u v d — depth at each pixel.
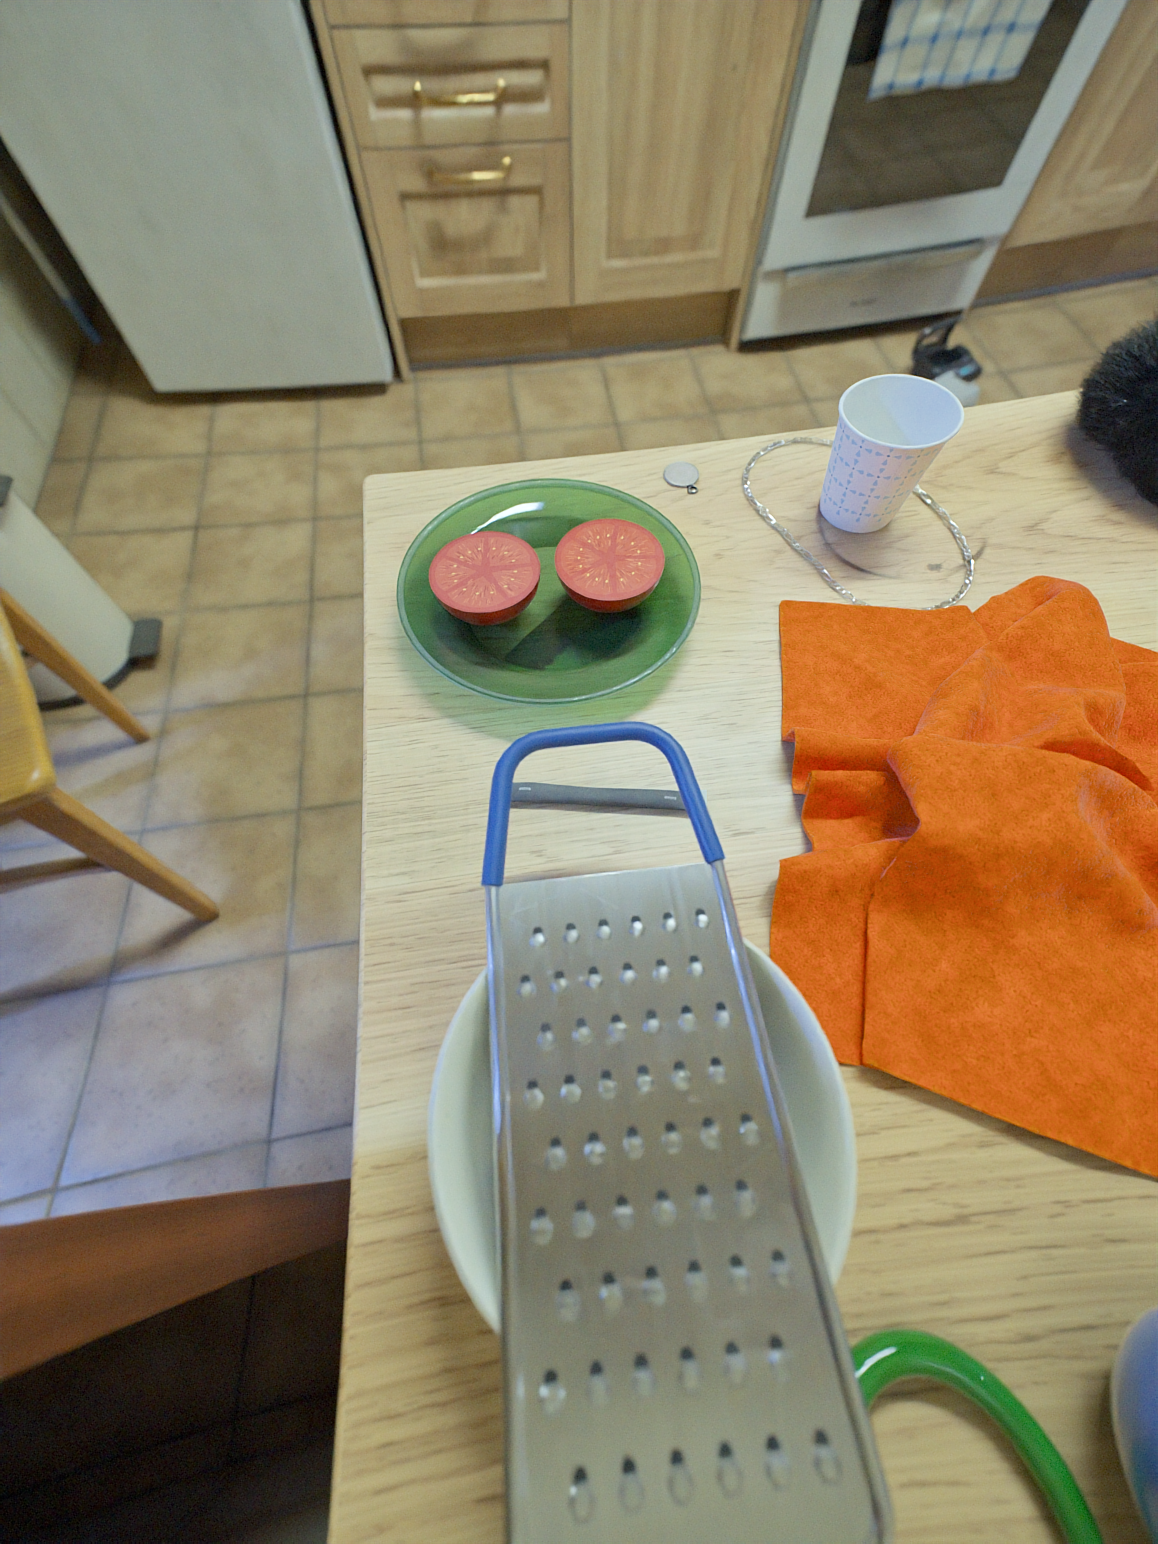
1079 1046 0.282
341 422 1.726
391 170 1.461
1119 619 0.404
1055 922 0.301
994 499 0.457
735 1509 0.181
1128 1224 0.260
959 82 1.420
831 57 1.409
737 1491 0.182
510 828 0.337
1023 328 1.893
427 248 1.575
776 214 1.592
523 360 1.861
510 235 1.575
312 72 1.306
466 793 0.347
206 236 1.465
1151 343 0.442
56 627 1.174
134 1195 0.906
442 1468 0.228
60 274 1.827
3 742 0.721
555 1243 0.205
